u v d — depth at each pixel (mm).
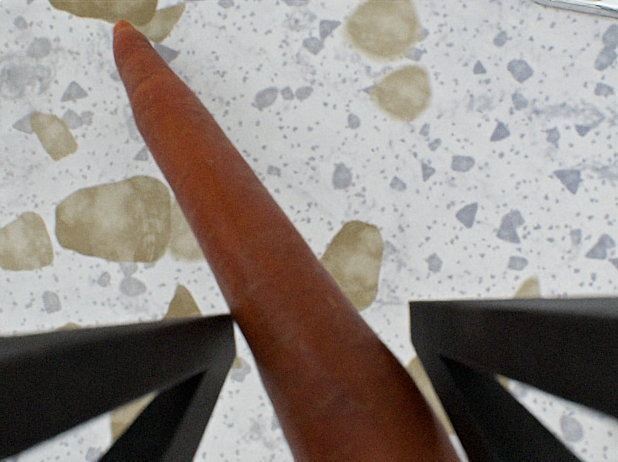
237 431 168
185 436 75
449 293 163
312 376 81
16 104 172
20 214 172
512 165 161
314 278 92
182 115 117
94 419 51
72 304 171
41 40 171
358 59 164
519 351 54
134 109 127
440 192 163
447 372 80
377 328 165
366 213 165
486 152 162
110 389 55
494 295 162
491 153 162
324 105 165
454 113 162
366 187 164
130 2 169
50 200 171
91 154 170
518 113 161
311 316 86
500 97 161
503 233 162
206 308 168
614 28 159
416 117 163
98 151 170
